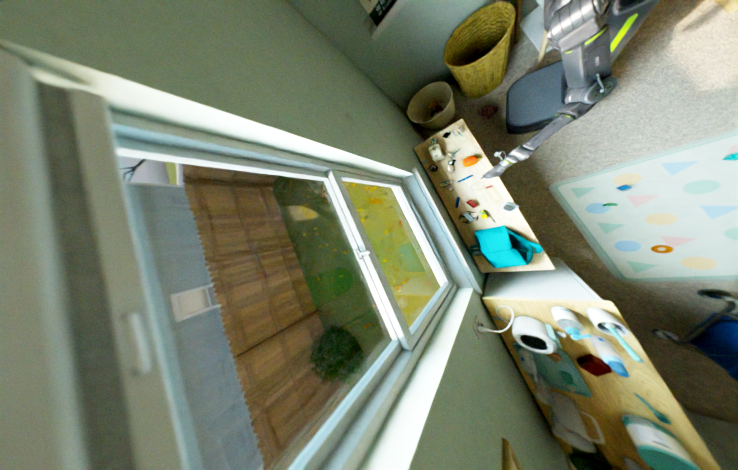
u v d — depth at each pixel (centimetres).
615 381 69.0
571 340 75.2
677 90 95.0
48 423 13.9
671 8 92.5
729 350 81.4
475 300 91.5
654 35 96.6
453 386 49.5
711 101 89.9
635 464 68.3
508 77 136.6
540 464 65.7
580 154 120.0
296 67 63.7
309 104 59.2
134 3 32.1
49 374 14.7
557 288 87.9
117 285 20.3
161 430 18.4
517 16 111.8
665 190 101.6
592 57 54.6
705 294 95.1
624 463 71.1
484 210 108.1
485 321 88.8
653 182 103.7
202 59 37.2
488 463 46.2
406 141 132.9
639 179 106.5
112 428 17.1
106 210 22.0
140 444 17.4
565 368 77.5
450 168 111.5
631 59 102.2
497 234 98.7
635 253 111.8
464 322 71.6
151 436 17.9
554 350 69.4
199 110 33.8
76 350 17.2
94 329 18.6
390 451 34.1
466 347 64.0
